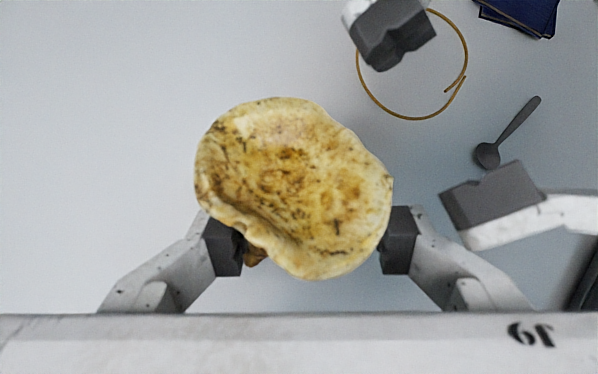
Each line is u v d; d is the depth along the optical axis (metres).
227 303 0.368
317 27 0.460
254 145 0.100
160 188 0.386
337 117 0.434
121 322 0.056
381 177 0.092
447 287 0.081
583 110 0.484
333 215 0.091
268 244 0.074
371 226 0.085
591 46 0.512
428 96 0.457
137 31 0.426
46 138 0.383
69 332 0.055
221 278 0.373
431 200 0.424
